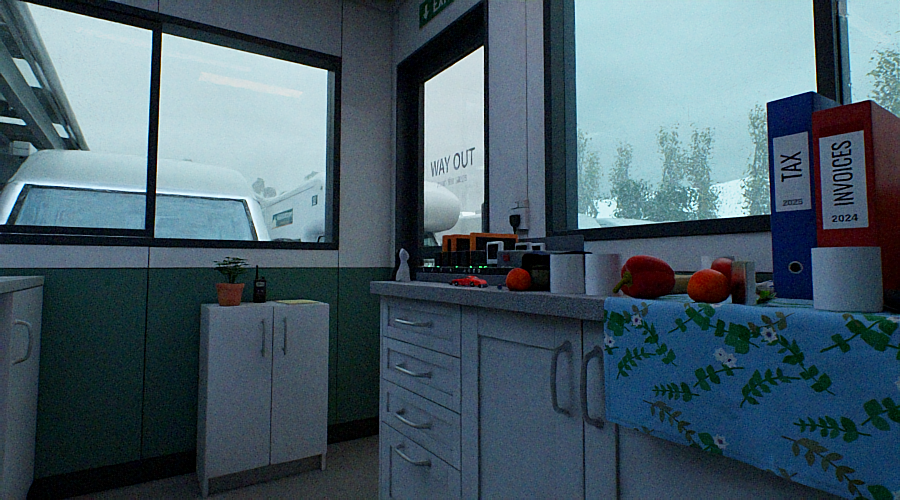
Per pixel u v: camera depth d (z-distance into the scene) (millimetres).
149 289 2164
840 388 533
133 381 2114
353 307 2681
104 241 2077
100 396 2049
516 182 1893
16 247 1926
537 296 952
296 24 2587
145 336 2154
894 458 494
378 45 2847
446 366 1294
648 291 793
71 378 1999
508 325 1084
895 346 496
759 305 684
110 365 2073
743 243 1174
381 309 1649
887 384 500
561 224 1732
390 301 1593
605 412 796
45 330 1962
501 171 1975
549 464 974
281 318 2154
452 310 1279
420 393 1406
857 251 590
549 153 1734
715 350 652
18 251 1929
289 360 2164
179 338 2218
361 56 2784
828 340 545
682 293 963
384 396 1607
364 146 2766
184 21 2287
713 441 653
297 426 2168
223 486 2035
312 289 2562
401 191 2768
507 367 1094
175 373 2202
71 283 2015
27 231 1955
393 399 1568
